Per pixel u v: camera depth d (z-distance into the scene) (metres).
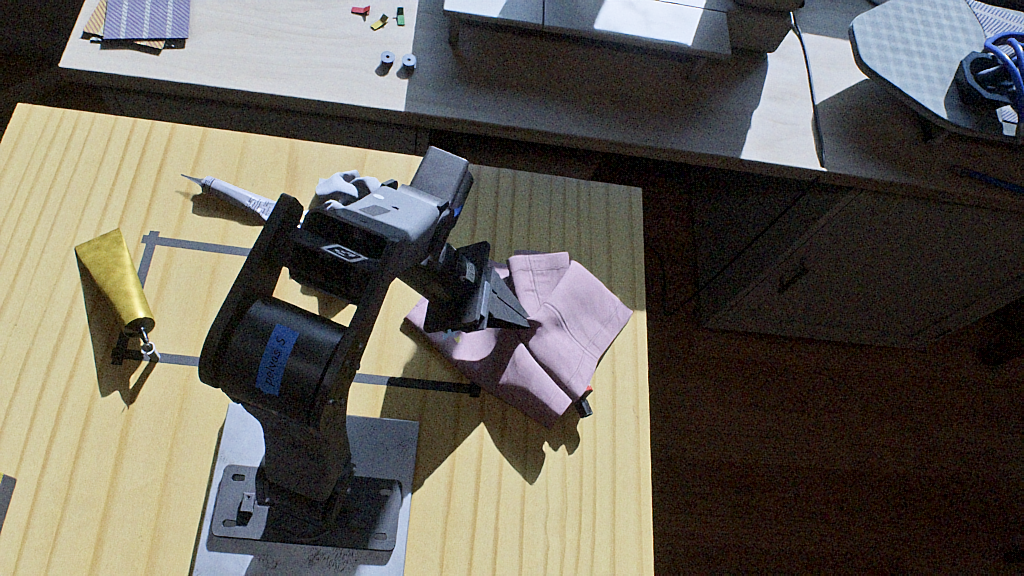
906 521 1.657
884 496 1.674
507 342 0.846
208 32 0.989
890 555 1.617
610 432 0.864
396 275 0.517
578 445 0.851
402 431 0.806
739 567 1.552
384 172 0.963
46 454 0.753
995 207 1.124
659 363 1.724
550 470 0.833
